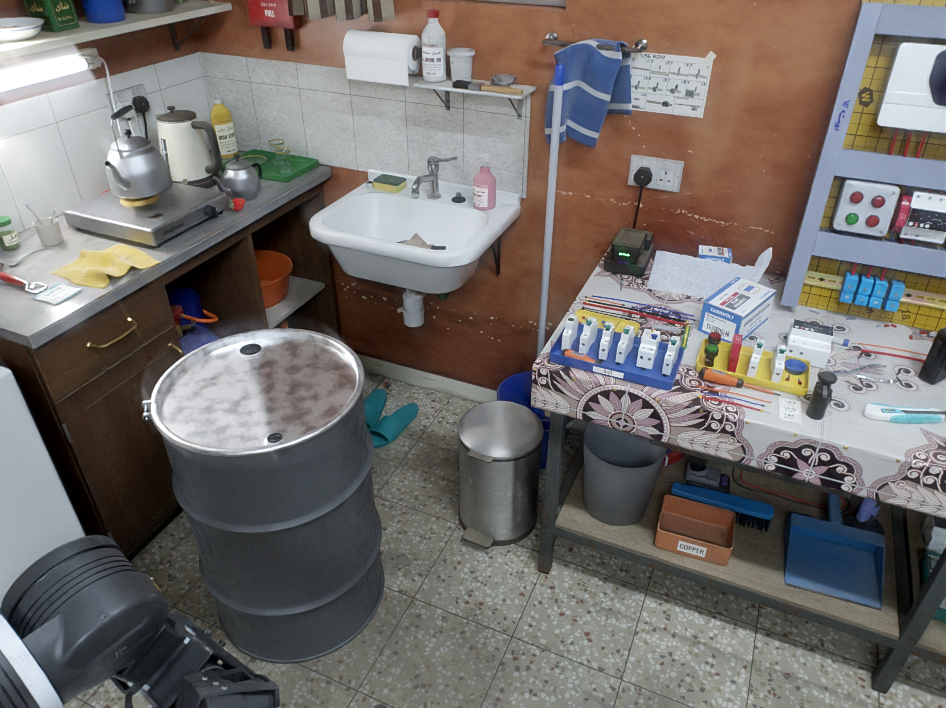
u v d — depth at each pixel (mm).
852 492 1459
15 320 1596
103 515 1885
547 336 2448
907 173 1611
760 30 1717
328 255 2623
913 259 1666
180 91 2386
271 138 2488
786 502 2014
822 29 1664
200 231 1995
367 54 2051
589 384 1591
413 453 2496
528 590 2021
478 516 2108
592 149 2040
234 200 2089
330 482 1573
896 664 1701
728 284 1777
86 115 2088
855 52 1571
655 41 1825
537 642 1884
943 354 1525
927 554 1806
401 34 2025
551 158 1909
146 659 674
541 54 1960
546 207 1995
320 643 1822
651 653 1859
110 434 1839
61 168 2054
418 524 2224
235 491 1485
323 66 2255
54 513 1650
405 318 2312
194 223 1987
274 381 1645
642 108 1923
